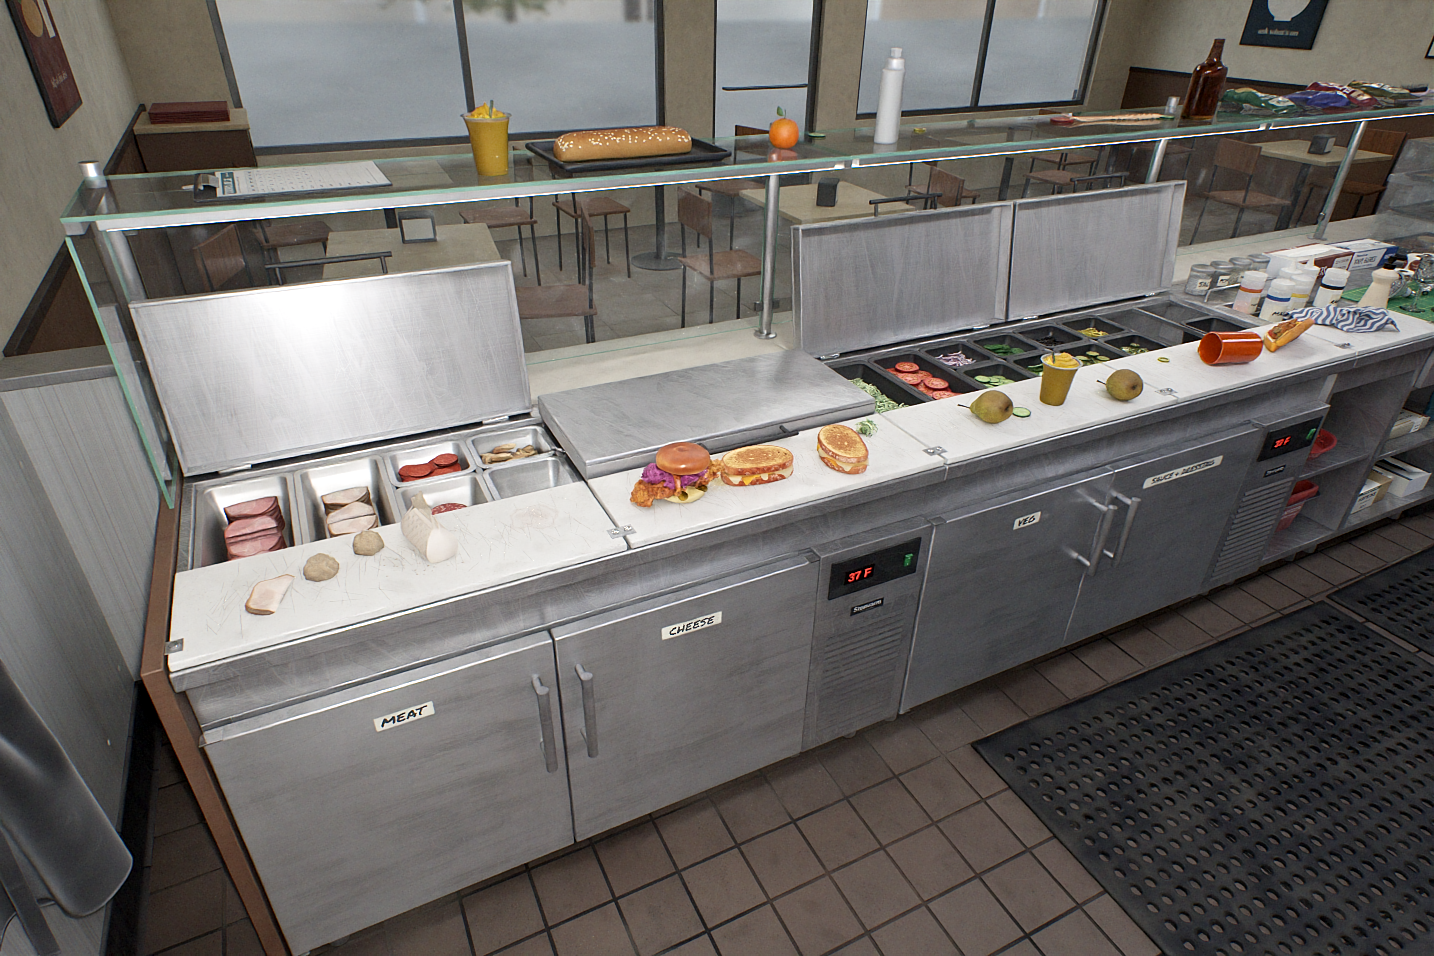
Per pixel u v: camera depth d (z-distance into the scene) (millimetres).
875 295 2352
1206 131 2357
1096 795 2159
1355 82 2882
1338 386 2466
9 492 1753
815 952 1813
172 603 1384
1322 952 1825
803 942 1831
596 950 1809
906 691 2170
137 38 5012
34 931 1270
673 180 1727
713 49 6545
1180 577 2548
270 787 1427
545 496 1651
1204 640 2690
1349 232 3489
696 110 6711
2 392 1831
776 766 2233
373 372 1832
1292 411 2424
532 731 1640
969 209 2355
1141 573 2429
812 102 7180
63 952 1506
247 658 1286
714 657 1776
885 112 1963
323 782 1472
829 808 2124
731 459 1706
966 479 1940
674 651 1712
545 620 1579
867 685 2086
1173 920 1878
